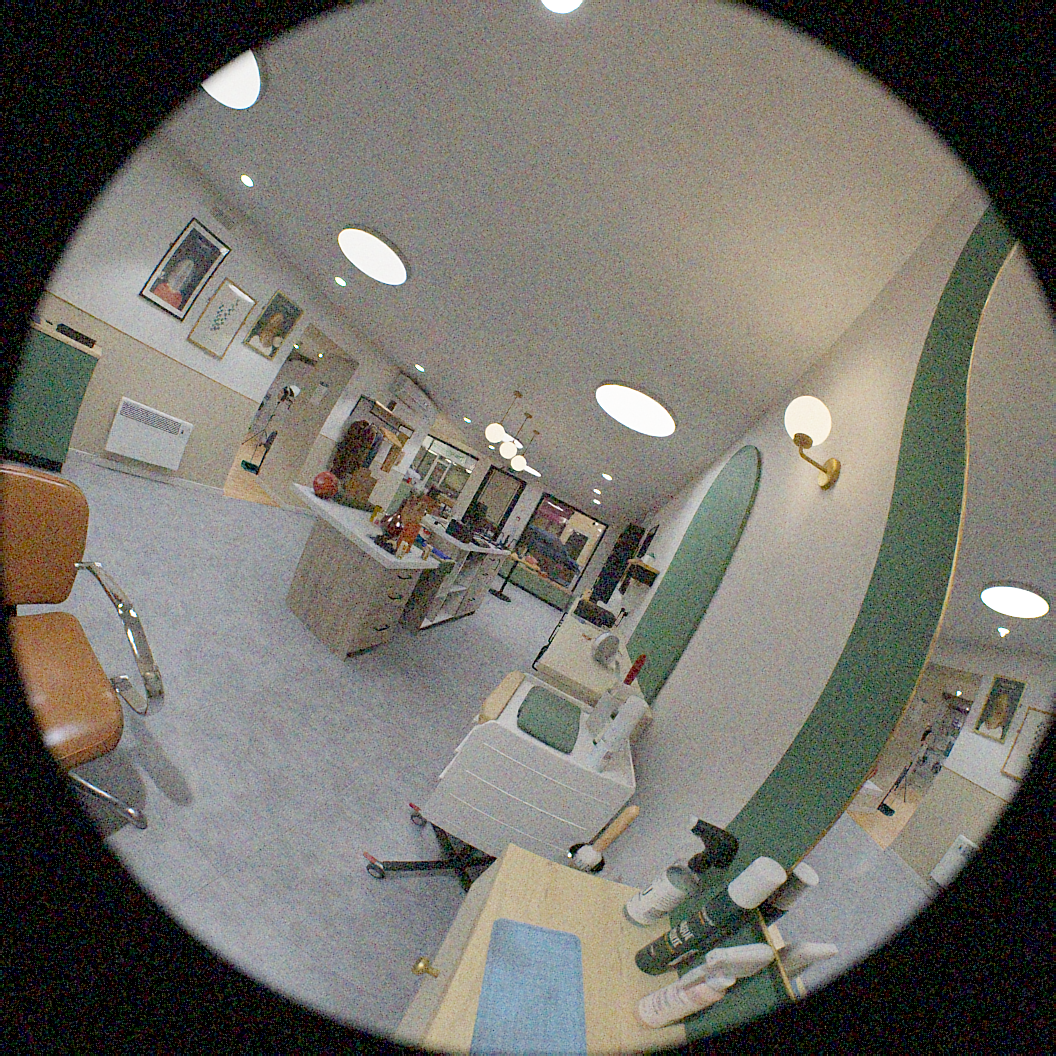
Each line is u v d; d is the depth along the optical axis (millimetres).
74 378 608
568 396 2635
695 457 2434
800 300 772
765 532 936
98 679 261
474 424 5535
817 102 189
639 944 207
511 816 614
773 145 362
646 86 357
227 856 350
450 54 335
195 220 986
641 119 465
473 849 754
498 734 651
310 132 631
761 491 1118
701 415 1850
